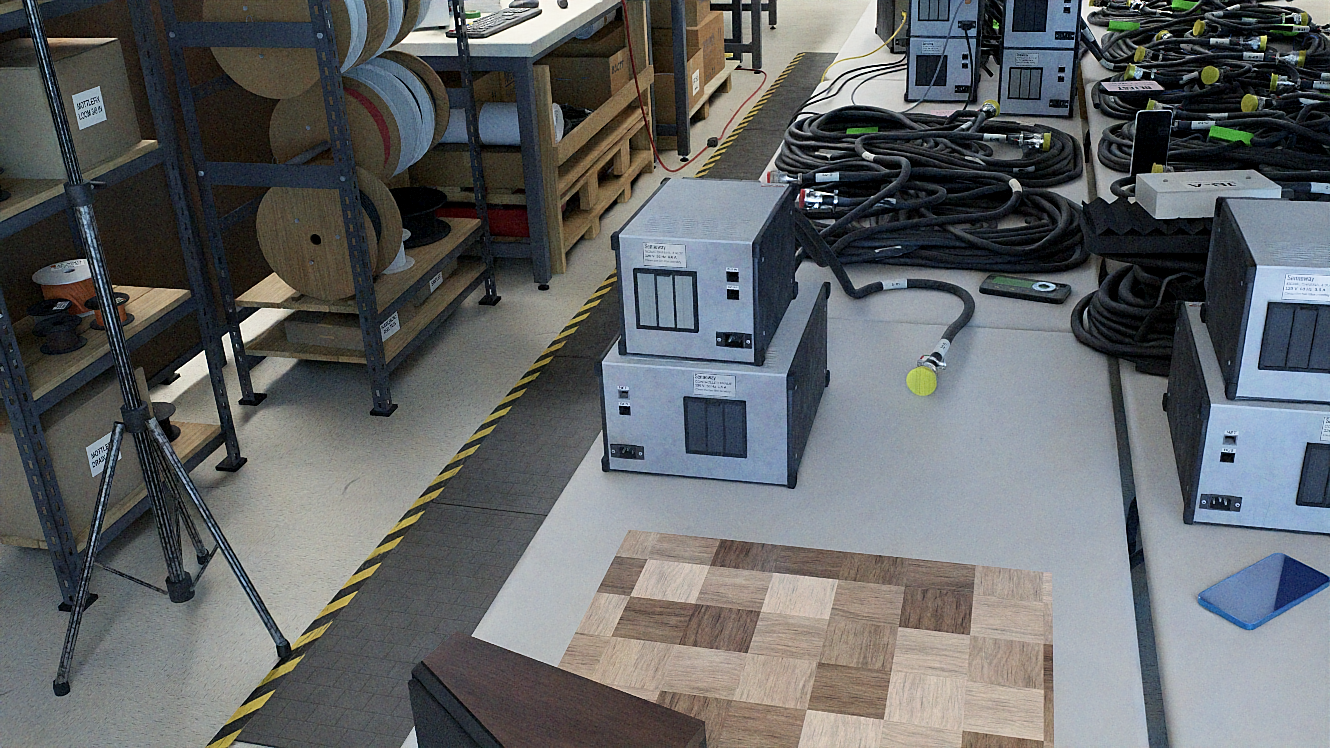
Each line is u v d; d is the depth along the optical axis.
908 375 2.024
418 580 2.920
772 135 6.145
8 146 2.762
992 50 4.017
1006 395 2.018
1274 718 1.337
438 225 4.194
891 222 2.659
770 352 1.780
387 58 4.066
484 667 1.171
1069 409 1.967
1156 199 2.053
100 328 2.990
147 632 2.796
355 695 2.567
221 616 2.837
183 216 3.146
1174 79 3.510
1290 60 3.423
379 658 2.671
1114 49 4.018
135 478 3.079
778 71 7.379
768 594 1.566
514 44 4.105
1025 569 1.595
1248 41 3.767
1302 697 1.364
